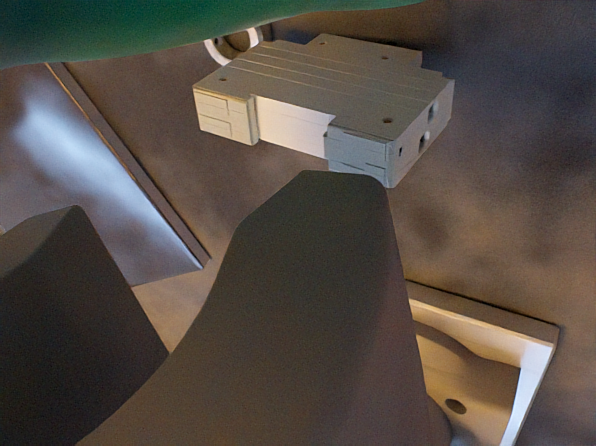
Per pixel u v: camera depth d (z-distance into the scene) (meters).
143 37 0.074
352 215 0.098
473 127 0.247
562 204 0.250
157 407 0.069
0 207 0.437
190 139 0.323
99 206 0.381
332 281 0.081
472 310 0.298
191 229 0.371
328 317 0.075
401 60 0.224
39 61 0.071
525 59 0.221
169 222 0.360
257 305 0.080
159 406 0.069
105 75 0.321
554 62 0.217
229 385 0.069
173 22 0.074
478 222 0.274
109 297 0.140
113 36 0.071
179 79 0.300
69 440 0.121
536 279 0.280
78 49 0.071
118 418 0.069
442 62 0.235
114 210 0.376
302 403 0.064
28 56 0.066
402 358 0.091
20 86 0.342
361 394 0.069
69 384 0.121
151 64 0.302
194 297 0.416
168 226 0.362
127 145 0.349
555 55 0.216
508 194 0.259
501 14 0.215
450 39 0.229
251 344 0.074
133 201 0.362
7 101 0.356
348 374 0.067
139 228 0.376
